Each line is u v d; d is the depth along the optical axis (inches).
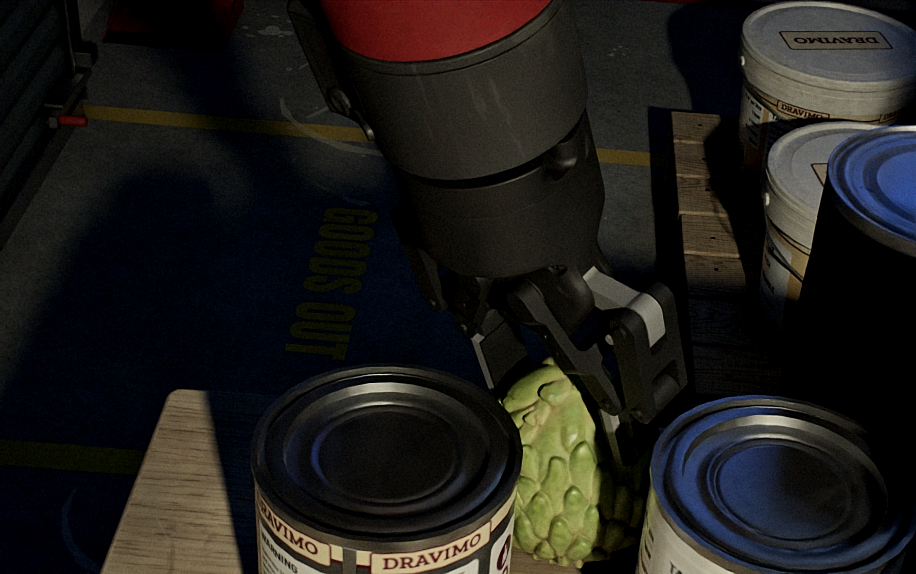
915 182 22.94
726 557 20.40
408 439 22.12
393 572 20.54
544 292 22.42
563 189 20.78
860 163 23.26
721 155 98.10
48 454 77.77
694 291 84.86
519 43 18.82
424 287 25.37
